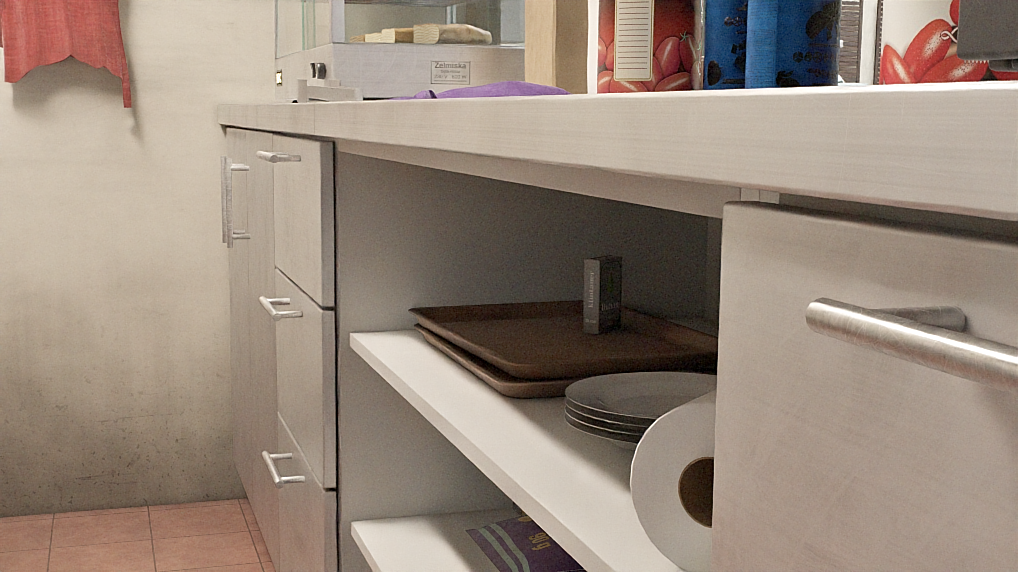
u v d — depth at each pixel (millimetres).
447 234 1661
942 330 361
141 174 2795
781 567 531
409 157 1235
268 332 2198
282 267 1996
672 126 583
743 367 557
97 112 2750
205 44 2796
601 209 1719
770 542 540
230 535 2702
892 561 455
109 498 2872
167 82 2784
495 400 1260
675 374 1193
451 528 1650
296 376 1888
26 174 2726
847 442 481
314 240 1683
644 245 1745
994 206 374
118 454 2864
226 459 2937
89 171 2762
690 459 775
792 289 515
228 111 2591
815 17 1017
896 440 451
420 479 1697
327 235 1636
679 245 1760
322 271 1641
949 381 421
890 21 955
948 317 410
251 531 2729
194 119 2811
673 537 788
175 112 2798
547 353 1390
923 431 435
